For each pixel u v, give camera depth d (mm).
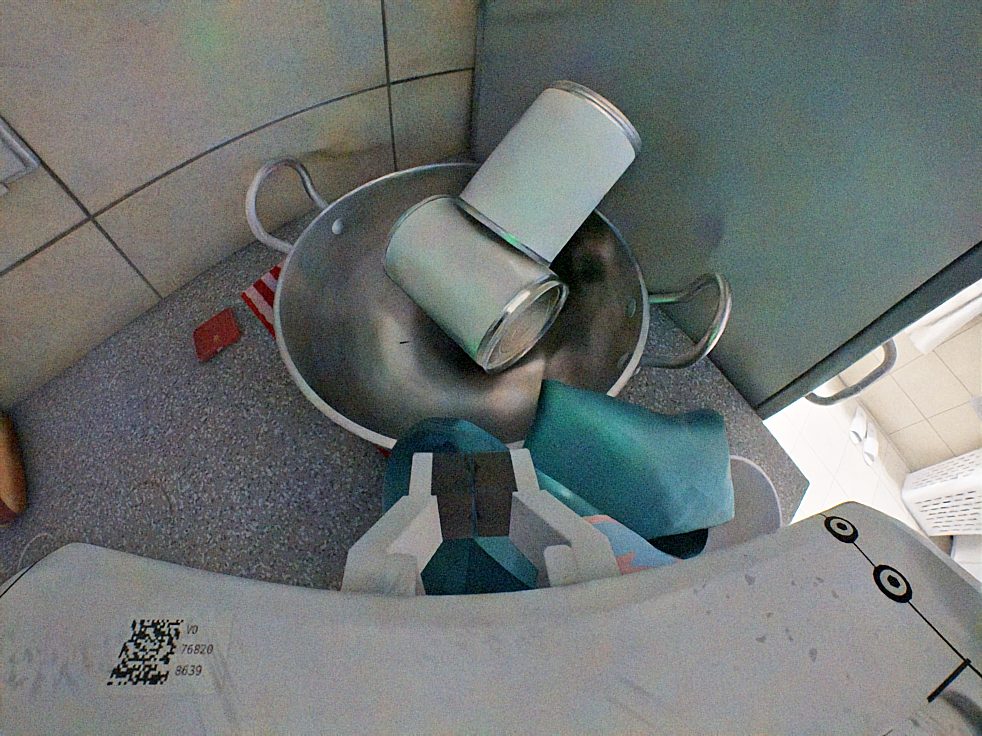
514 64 300
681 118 214
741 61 152
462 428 158
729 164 206
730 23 141
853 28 96
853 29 96
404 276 244
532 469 87
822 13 102
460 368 281
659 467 146
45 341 215
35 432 204
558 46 249
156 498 204
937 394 983
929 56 79
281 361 275
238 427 244
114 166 183
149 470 213
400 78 311
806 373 235
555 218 212
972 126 79
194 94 193
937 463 1053
